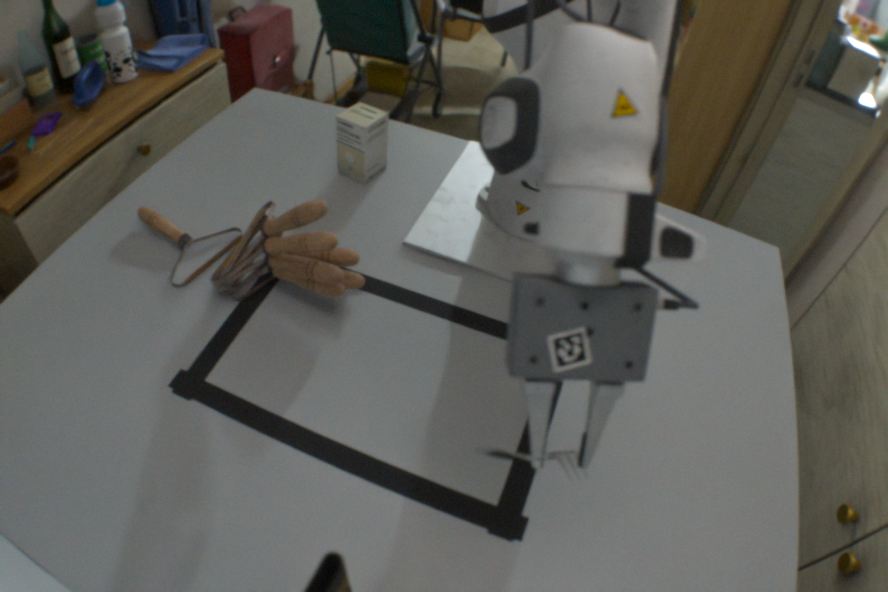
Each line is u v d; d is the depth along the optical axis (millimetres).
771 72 1501
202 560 490
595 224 367
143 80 1210
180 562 484
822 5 1272
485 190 896
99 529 491
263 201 854
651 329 411
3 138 997
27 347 623
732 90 1652
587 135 358
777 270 874
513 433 625
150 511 514
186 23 1431
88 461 538
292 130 1000
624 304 406
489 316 739
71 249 747
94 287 703
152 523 506
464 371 676
